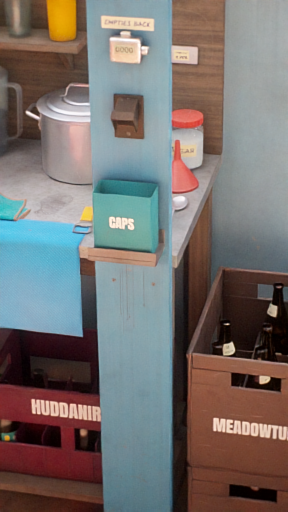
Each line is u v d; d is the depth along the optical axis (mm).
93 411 2930
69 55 2947
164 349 2656
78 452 2998
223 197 3172
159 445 2779
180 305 3353
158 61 2355
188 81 2945
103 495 2886
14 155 3032
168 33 2325
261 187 3134
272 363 2646
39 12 2952
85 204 2787
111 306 2637
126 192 2488
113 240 2470
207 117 2977
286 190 3122
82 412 2938
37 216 2737
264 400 2692
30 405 2963
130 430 2779
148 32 2332
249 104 3038
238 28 2956
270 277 2997
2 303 2726
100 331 2673
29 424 3088
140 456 2806
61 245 2621
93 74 2398
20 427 3057
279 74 2985
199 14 2862
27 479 3057
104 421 2784
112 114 2369
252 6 2923
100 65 2386
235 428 2744
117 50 2333
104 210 2443
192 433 2779
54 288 2676
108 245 2478
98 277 2611
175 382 3177
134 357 2684
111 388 2737
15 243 2644
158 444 2779
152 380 2701
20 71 3035
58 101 2867
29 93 3057
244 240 3216
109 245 2478
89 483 3040
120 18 2332
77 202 2796
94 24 2350
